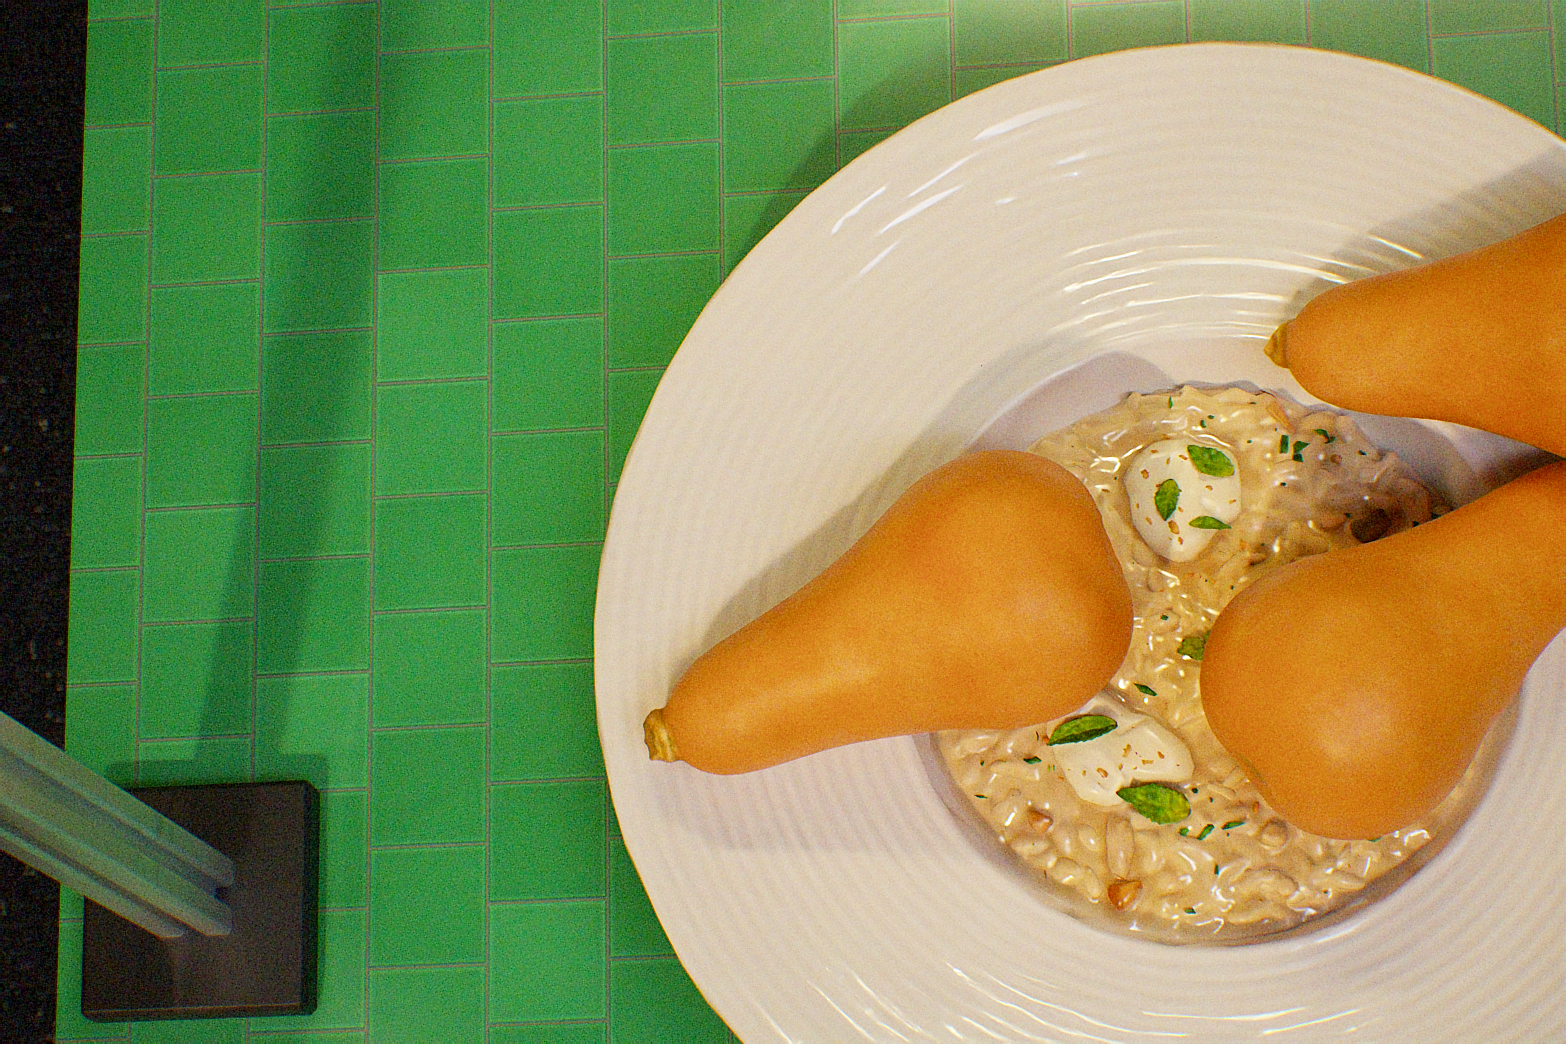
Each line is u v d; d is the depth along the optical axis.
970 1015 1.035
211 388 1.147
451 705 1.114
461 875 1.101
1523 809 1.031
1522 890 1.025
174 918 1.087
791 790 1.056
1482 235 1.065
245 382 1.146
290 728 1.118
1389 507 1.067
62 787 0.971
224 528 1.136
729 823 1.053
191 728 1.122
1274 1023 1.025
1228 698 0.998
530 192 1.148
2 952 1.914
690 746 1.034
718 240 1.136
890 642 1.014
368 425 1.137
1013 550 1.006
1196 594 1.067
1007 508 1.010
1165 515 1.068
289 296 1.150
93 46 1.179
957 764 1.063
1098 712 1.057
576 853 1.098
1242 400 1.081
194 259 1.157
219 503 1.138
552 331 1.137
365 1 1.170
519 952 1.094
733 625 1.068
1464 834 1.031
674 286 1.135
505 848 1.101
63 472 1.970
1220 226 1.079
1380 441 1.079
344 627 1.124
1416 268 1.036
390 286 1.147
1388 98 1.071
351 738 1.115
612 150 1.148
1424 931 1.027
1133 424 1.082
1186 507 1.068
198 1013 1.091
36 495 1.969
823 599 1.025
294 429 1.140
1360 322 1.032
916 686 1.017
